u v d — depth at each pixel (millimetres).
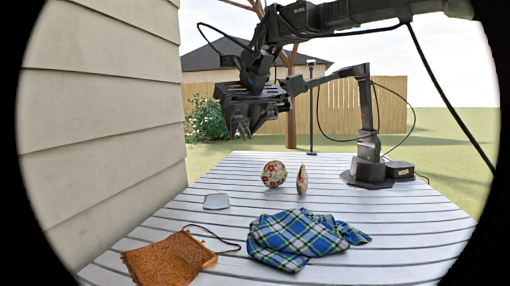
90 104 443
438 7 189
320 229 449
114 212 500
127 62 551
